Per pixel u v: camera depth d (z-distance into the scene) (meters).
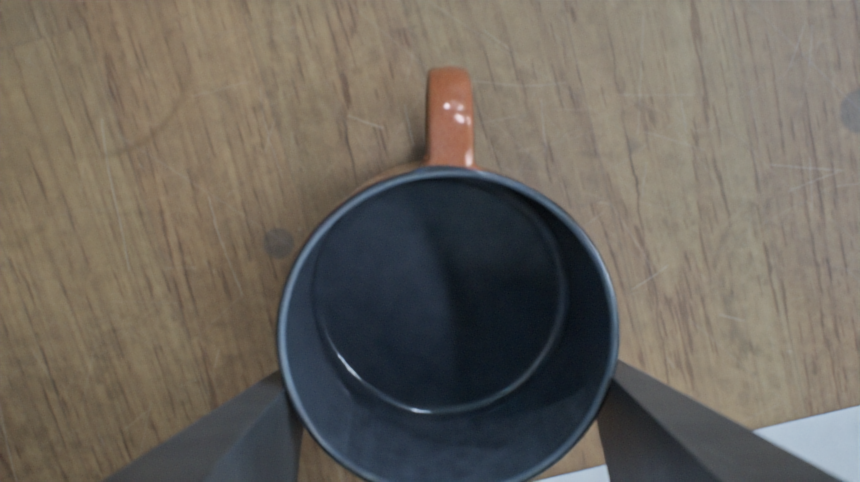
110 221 0.209
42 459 0.219
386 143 0.207
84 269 0.211
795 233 0.213
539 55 0.204
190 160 0.206
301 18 0.201
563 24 0.203
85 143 0.205
